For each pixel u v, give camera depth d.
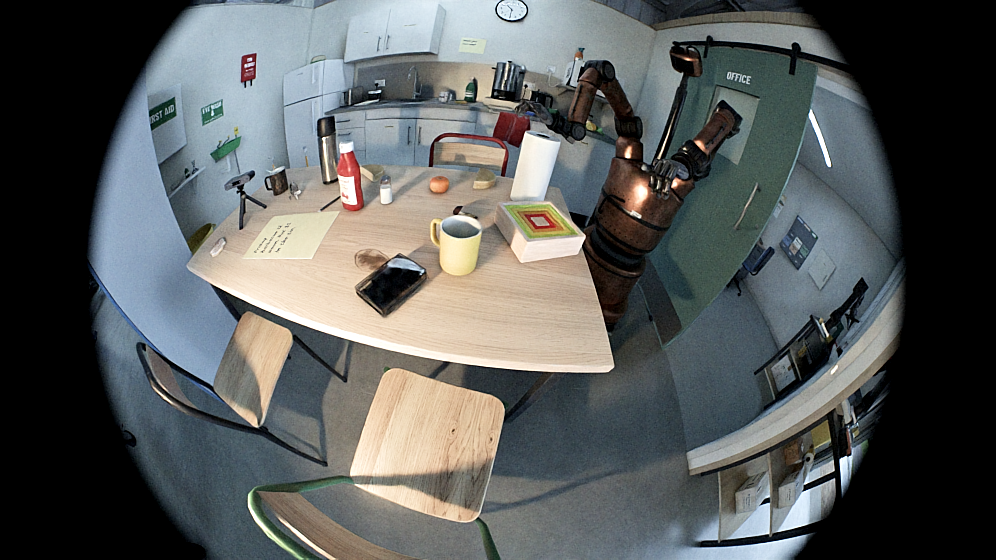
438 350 0.375
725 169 0.819
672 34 0.854
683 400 1.054
